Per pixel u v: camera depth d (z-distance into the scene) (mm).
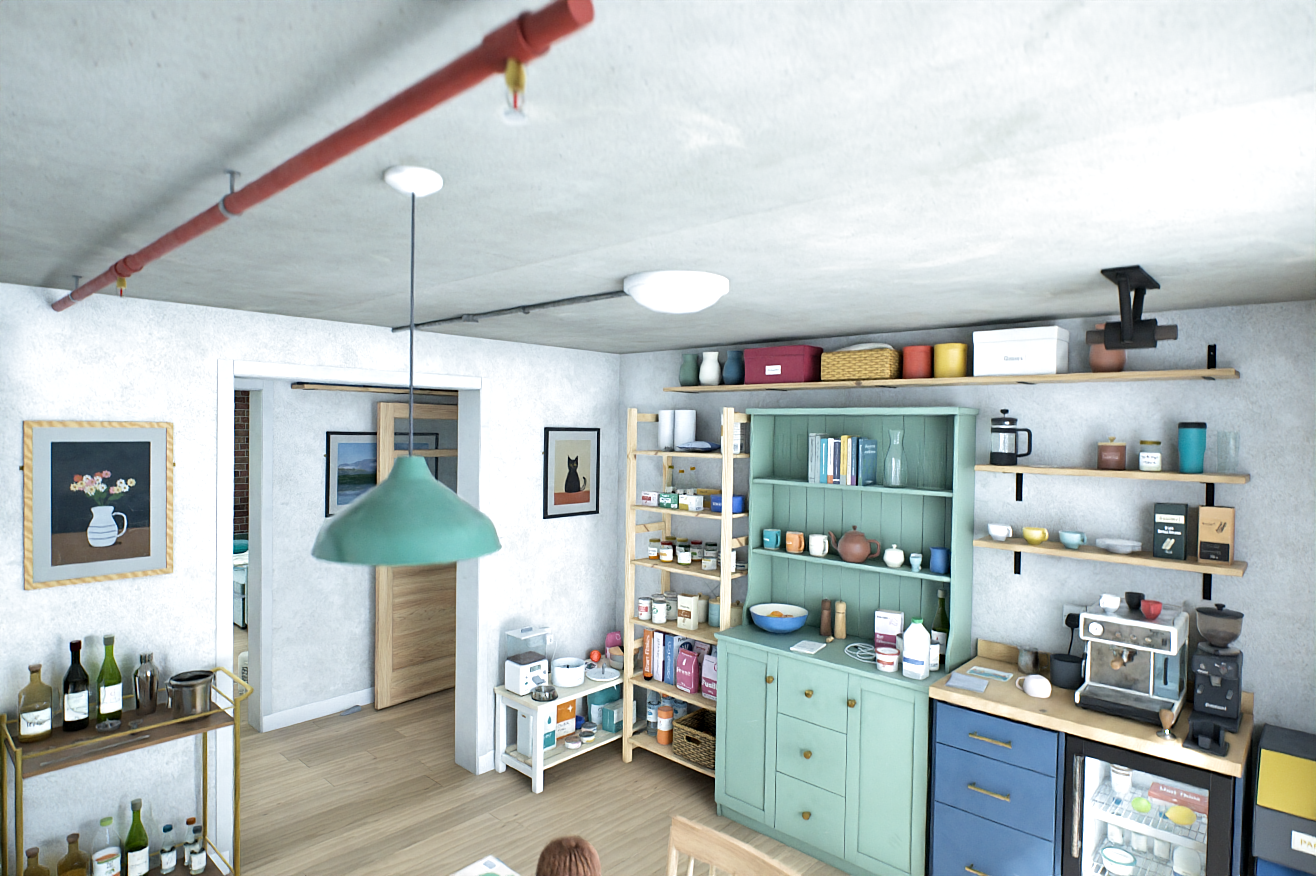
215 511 2913
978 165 1230
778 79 939
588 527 4397
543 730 3872
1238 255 1807
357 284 2377
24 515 2466
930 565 3080
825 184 1340
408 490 1276
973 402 3107
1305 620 2383
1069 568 2858
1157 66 886
